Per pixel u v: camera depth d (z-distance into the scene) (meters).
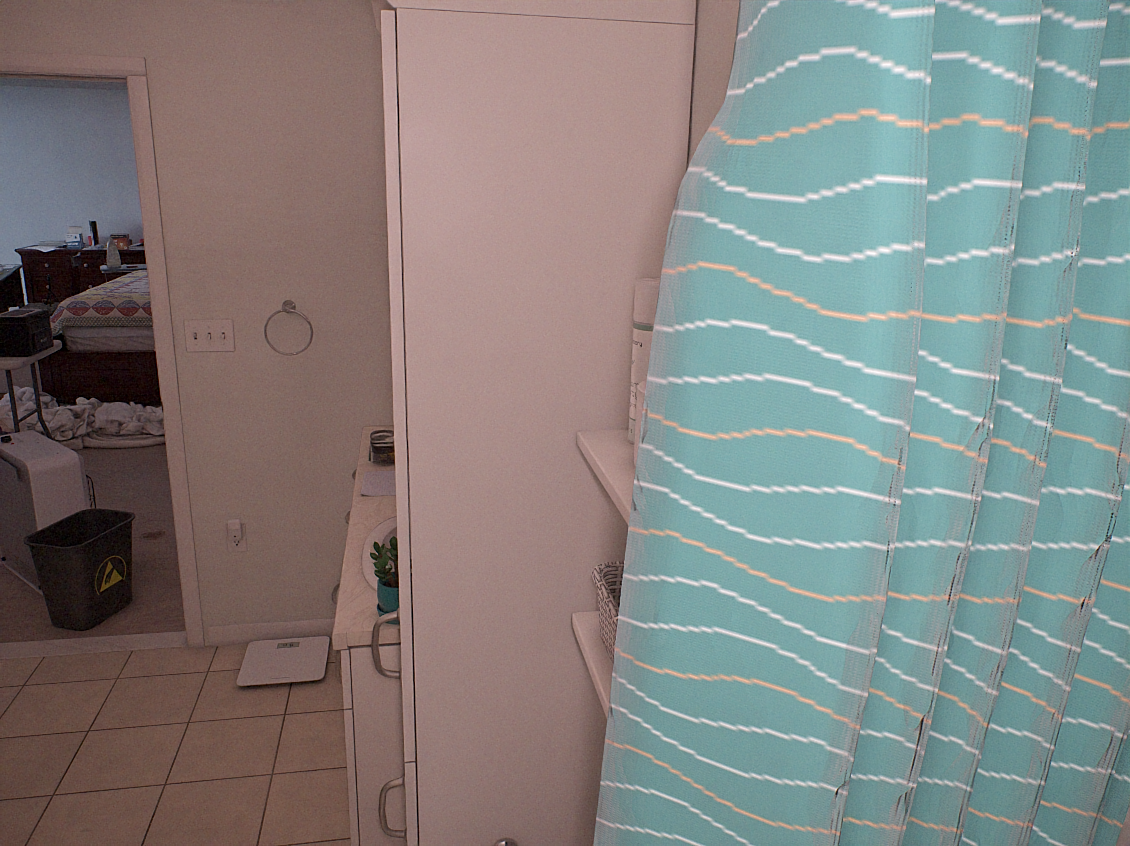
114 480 5.025
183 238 2.932
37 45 2.704
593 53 1.172
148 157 2.834
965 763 0.426
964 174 0.336
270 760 2.712
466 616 1.369
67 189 9.046
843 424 0.370
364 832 1.943
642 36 1.177
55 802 2.513
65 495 3.620
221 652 3.299
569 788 1.494
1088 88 0.314
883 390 0.354
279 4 2.792
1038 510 0.405
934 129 0.341
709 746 0.454
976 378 0.359
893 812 0.437
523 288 1.243
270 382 3.115
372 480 2.662
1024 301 0.356
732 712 0.441
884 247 0.334
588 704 1.455
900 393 0.350
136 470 5.194
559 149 1.199
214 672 3.170
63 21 2.698
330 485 3.258
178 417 3.078
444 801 1.456
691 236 0.400
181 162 2.867
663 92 1.203
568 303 1.260
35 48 2.705
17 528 3.731
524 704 1.432
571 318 1.267
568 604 1.396
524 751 1.457
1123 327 0.360
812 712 0.418
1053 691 0.419
